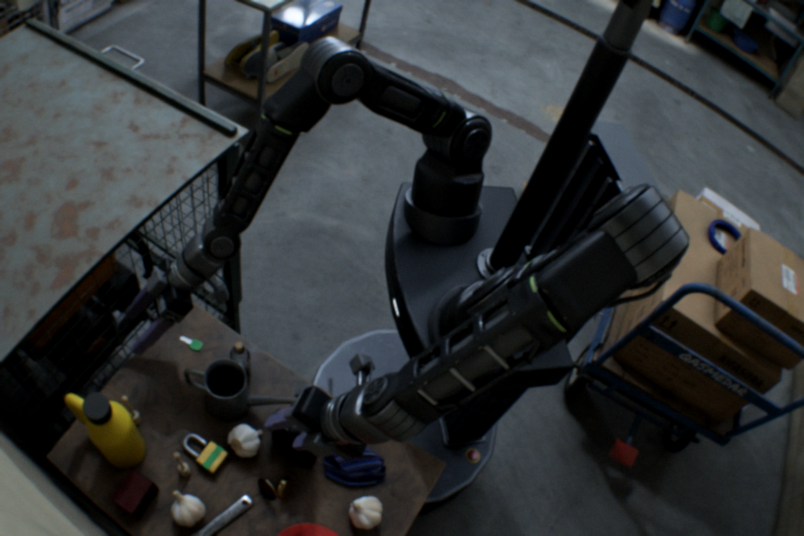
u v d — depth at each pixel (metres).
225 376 1.038
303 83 0.821
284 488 0.917
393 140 2.794
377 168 2.645
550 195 0.916
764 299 1.349
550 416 2.041
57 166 0.995
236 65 2.516
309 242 2.297
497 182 2.770
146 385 1.007
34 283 0.830
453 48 3.500
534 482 1.863
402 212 1.148
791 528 1.748
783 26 4.056
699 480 1.974
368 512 0.912
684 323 1.520
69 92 1.134
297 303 2.111
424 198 1.094
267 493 0.926
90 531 0.605
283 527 0.909
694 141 3.563
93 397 0.763
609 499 1.866
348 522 0.942
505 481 1.847
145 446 0.925
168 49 2.925
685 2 4.481
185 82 2.764
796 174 3.798
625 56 0.696
